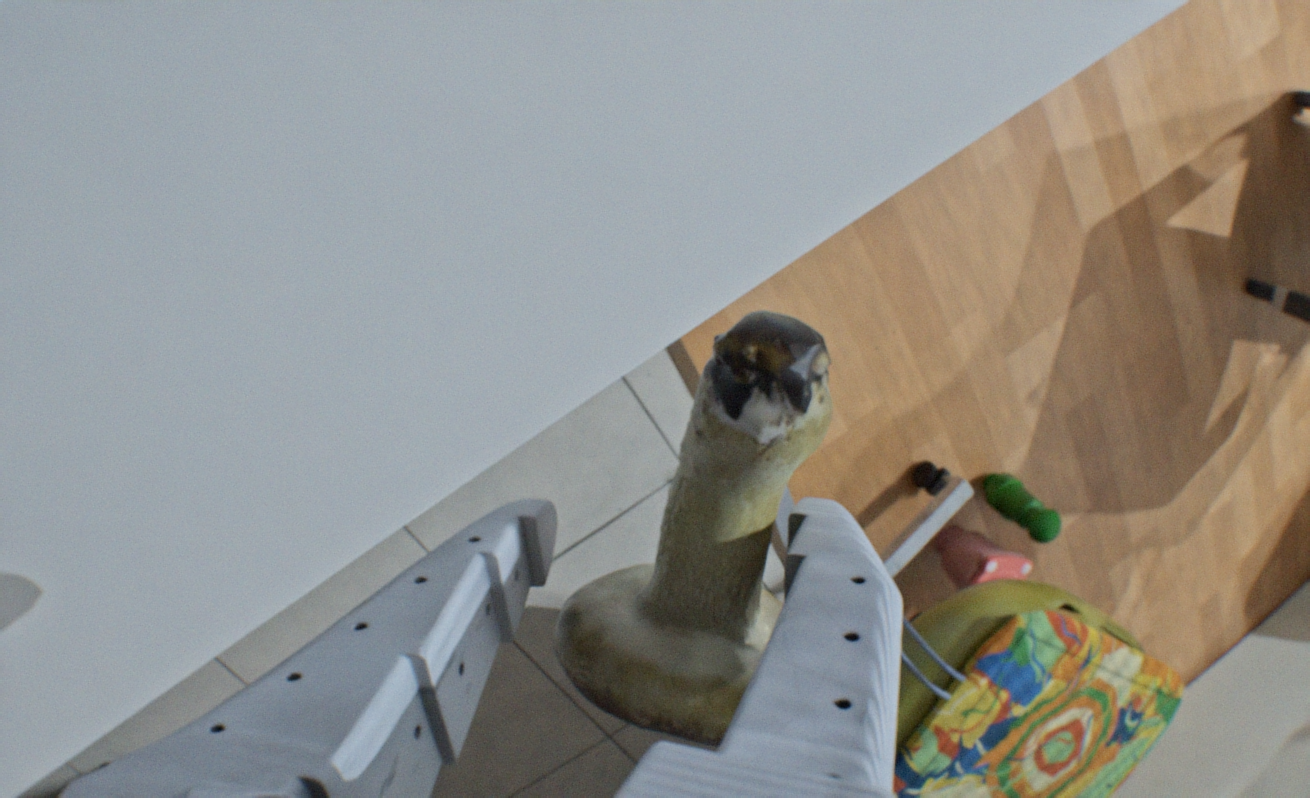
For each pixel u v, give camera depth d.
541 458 1.095
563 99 0.172
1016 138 1.105
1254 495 1.586
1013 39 0.194
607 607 0.117
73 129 0.146
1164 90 1.142
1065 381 1.297
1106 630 0.864
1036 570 1.450
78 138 0.147
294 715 0.077
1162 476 1.462
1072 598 0.832
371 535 0.198
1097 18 0.198
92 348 0.163
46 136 0.145
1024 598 0.793
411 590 0.097
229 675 1.091
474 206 0.176
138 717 1.076
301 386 0.180
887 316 1.156
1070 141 1.130
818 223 0.199
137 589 0.186
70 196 0.151
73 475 0.172
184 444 0.177
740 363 0.093
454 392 0.191
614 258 0.189
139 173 0.154
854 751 0.070
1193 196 1.233
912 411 1.230
